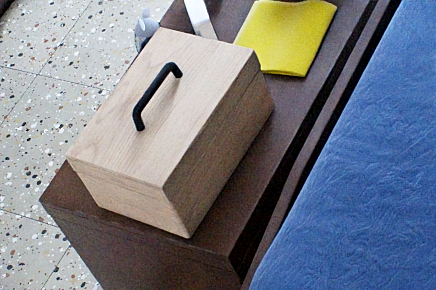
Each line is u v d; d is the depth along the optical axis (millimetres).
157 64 1758
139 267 1878
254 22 1969
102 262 1950
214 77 1700
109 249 1877
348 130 1635
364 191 1555
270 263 1522
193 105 1673
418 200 1519
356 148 1608
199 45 1758
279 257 1522
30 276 2314
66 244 2342
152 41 1798
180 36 1786
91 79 2664
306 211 1560
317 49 1877
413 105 1632
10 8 2945
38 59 2772
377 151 1594
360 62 1742
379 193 1546
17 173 2527
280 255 1524
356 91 1686
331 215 1543
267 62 1891
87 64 2705
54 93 2670
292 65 1859
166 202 1621
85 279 2265
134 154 1642
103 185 1702
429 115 1612
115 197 1717
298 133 1781
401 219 1507
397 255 1471
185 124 1652
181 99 1689
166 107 1688
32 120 2630
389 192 1542
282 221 1608
